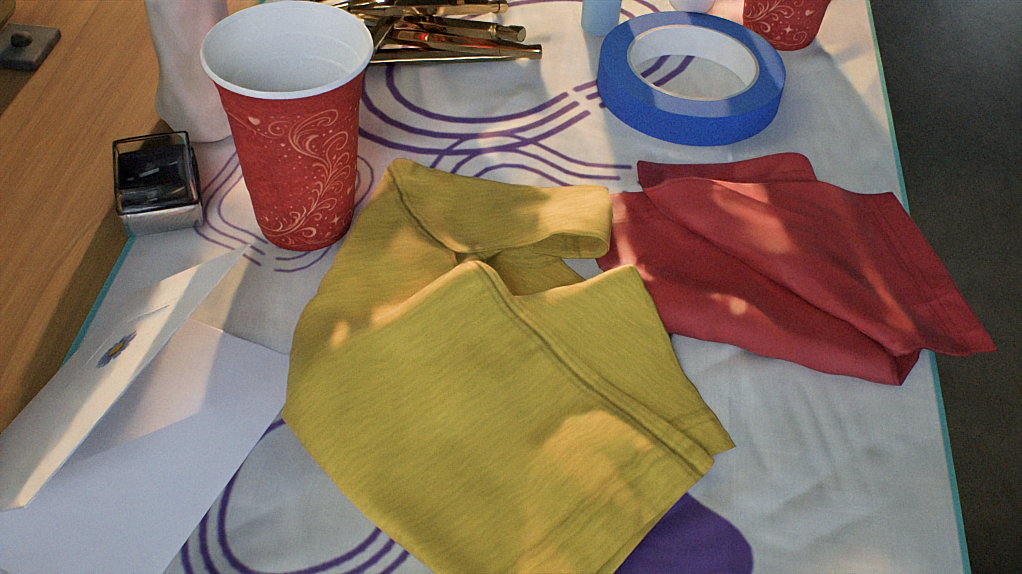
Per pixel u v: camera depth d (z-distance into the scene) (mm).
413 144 644
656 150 651
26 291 550
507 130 657
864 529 476
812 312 553
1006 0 2391
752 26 728
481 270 529
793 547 468
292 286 560
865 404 525
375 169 626
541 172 632
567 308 535
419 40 690
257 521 464
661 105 646
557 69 703
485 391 502
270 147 519
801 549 468
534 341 522
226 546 455
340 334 507
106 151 628
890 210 621
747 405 521
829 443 508
